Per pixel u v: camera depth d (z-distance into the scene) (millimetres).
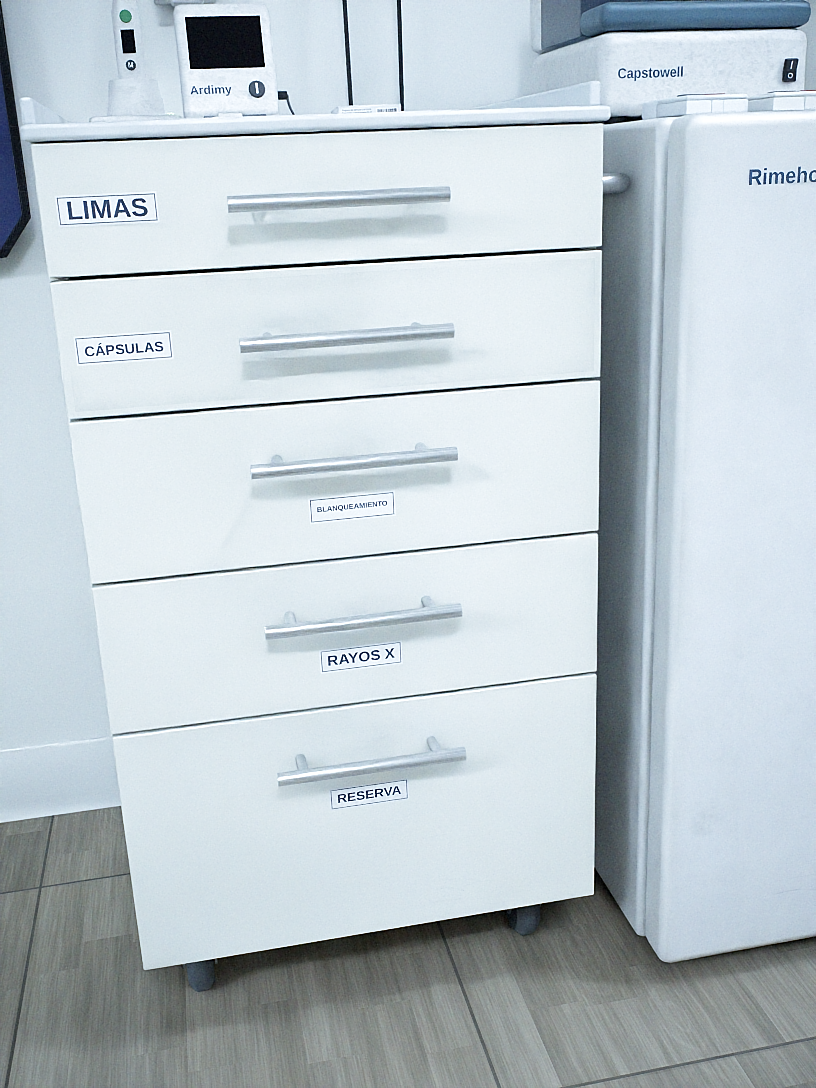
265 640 981
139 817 1006
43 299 1326
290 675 995
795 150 906
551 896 1125
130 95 1125
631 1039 1084
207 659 975
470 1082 1041
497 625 1023
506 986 1161
